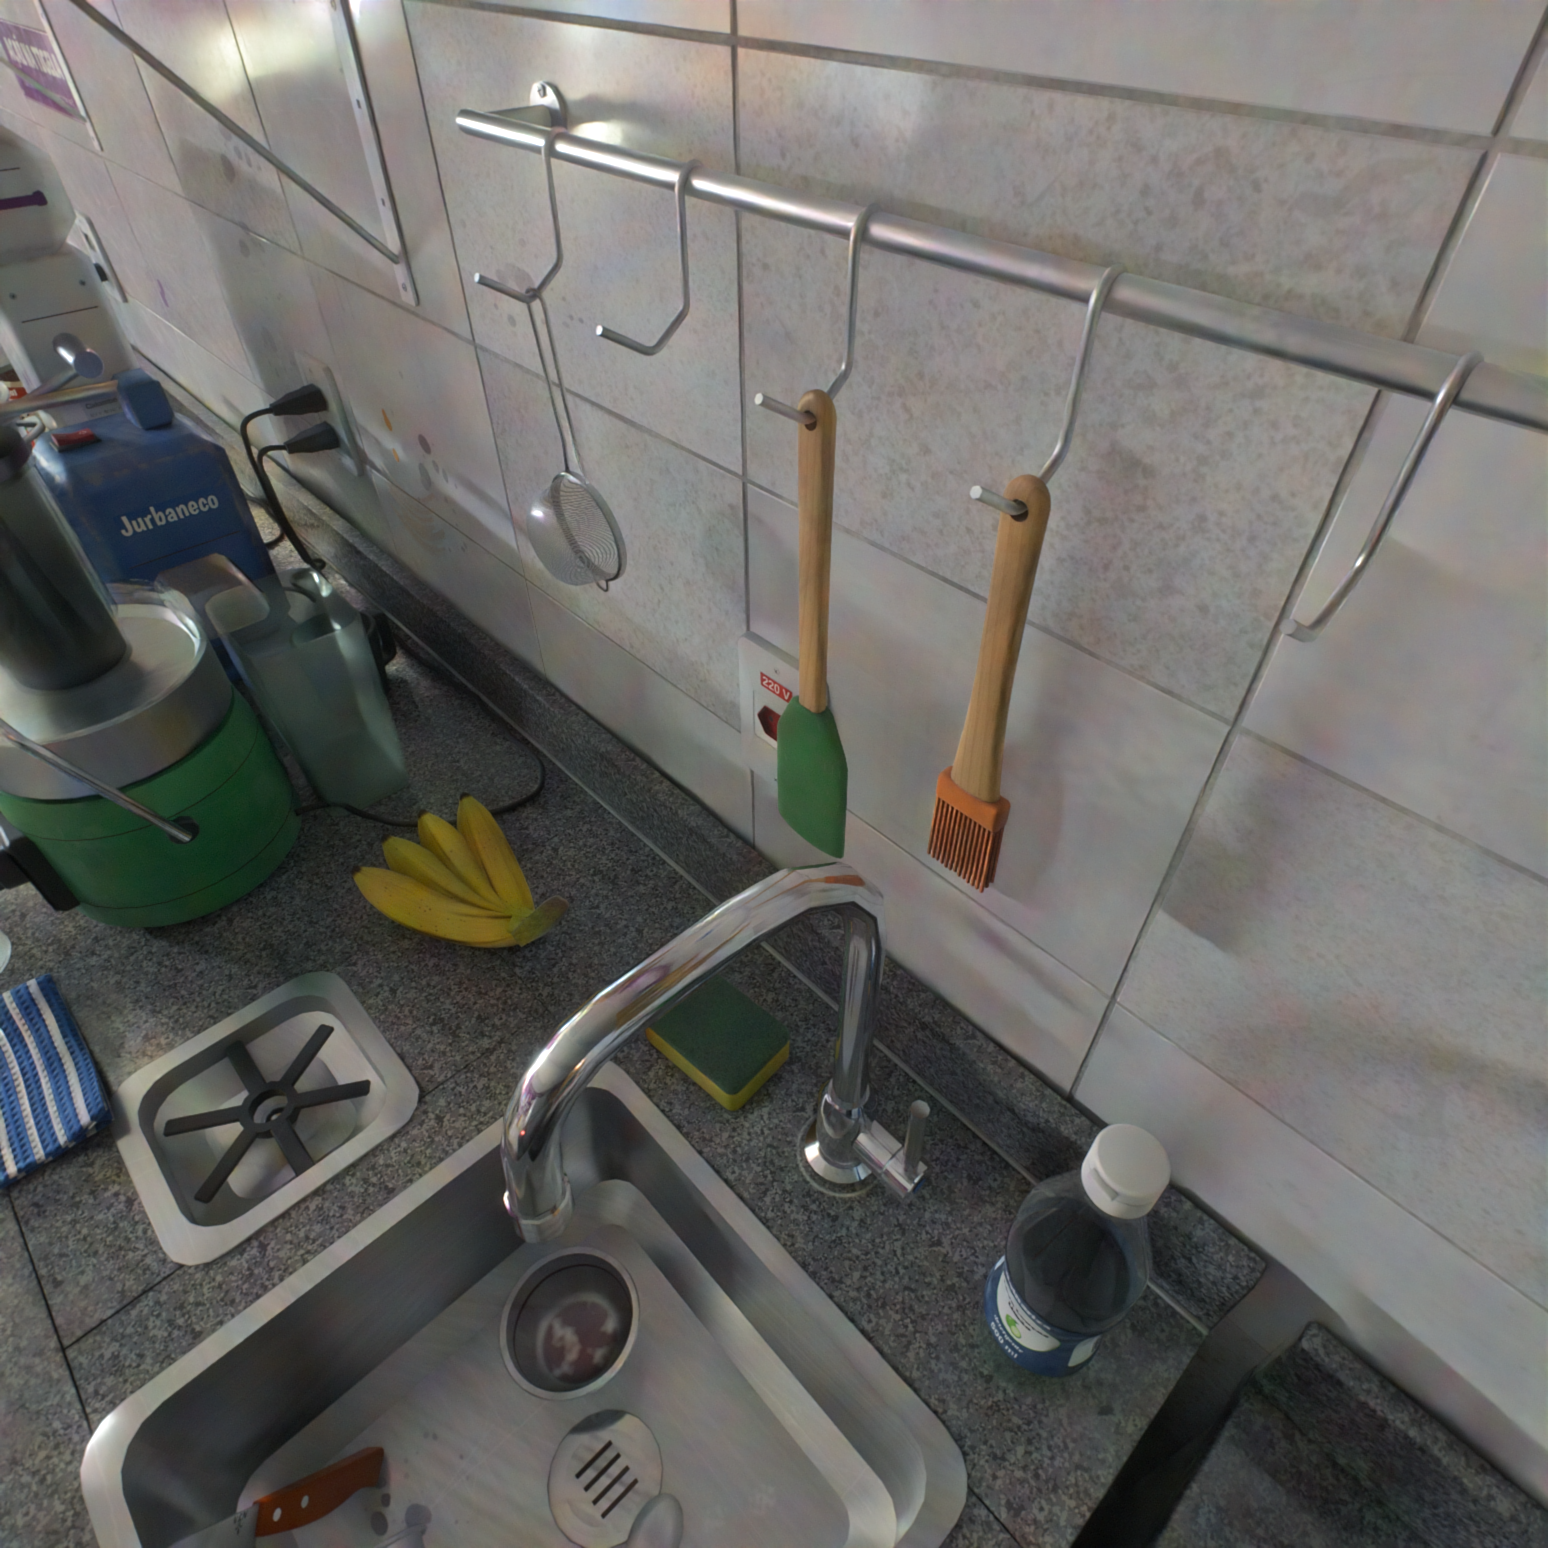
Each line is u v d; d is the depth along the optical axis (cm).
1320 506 32.1
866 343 43.2
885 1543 61.3
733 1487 64.5
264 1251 59.9
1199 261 31.2
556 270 48.8
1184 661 38.9
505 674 92.2
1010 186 34.7
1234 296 31.0
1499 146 24.7
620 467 63.6
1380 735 34.4
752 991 74.0
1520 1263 40.9
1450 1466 47.0
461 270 66.6
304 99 71.6
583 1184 76.6
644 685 76.8
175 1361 55.5
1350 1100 43.6
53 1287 58.4
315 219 80.4
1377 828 36.2
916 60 35.1
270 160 63.4
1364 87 26.1
